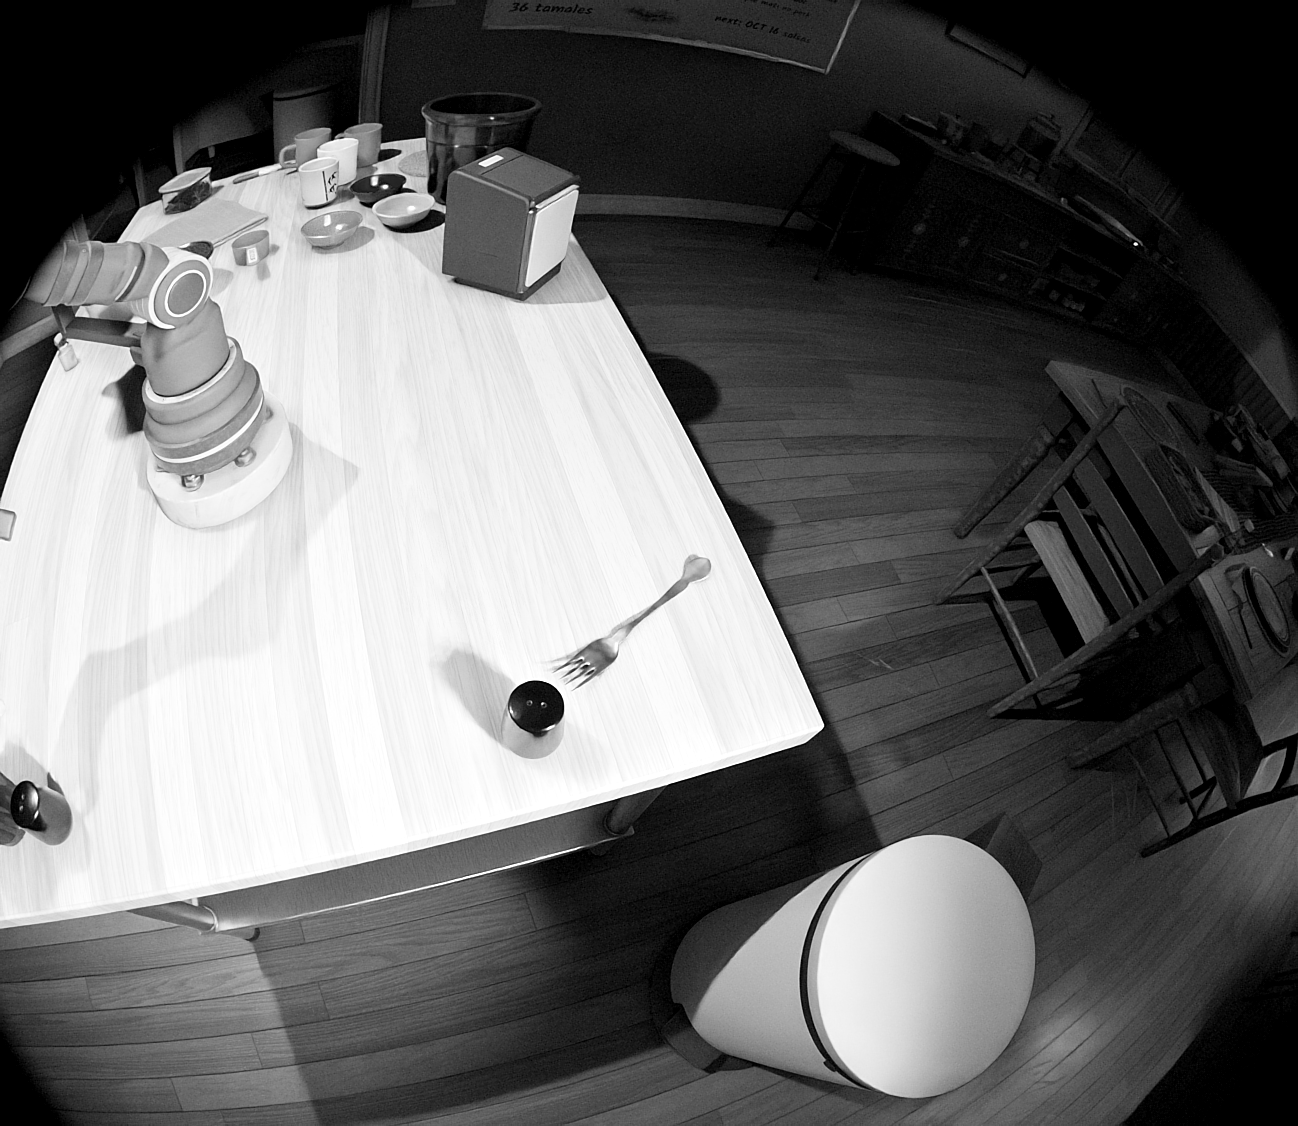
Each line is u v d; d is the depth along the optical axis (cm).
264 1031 105.7
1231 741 138.2
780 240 271.4
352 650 54.9
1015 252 265.5
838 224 232.0
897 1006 67.7
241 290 72.2
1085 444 121.0
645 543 65.9
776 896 98.5
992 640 187.4
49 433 56.0
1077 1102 130.8
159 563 53.6
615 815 107.2
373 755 51.8
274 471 58.0
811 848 148.2
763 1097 122.1
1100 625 138.8
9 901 36.2
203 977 106.5
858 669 171.1
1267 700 229.1
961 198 225.9
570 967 126.9
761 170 243.8
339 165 84.5
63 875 39.6
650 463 70.5
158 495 51.6
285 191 87.1
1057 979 146.0
